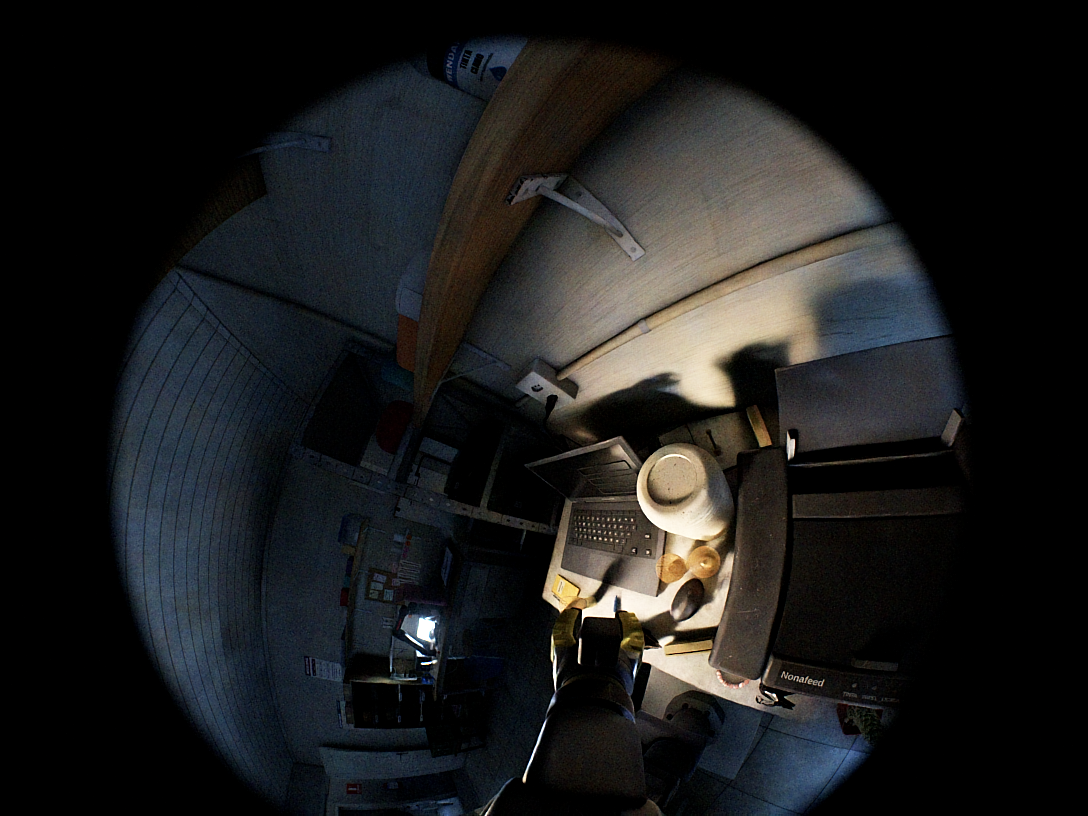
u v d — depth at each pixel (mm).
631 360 337
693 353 267
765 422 277
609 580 460
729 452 336
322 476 1259
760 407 295
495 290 256
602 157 63
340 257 160
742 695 134
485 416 749
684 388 352
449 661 1659
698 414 409
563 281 224
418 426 401
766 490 165
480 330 348
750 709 149
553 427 708
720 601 256
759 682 127
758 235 69
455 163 73
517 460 972
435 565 1812
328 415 434
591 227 142
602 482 479
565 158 56
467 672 1520
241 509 558
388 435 519
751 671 97
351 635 1143
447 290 98
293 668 663
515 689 1358
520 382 436
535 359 401
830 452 109
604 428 621
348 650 1003
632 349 312
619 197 100
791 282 86
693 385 334
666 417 467
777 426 254
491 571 1598
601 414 550
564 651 108
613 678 76
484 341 377
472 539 1525
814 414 106
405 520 1697
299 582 986
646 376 362
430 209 124
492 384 532
